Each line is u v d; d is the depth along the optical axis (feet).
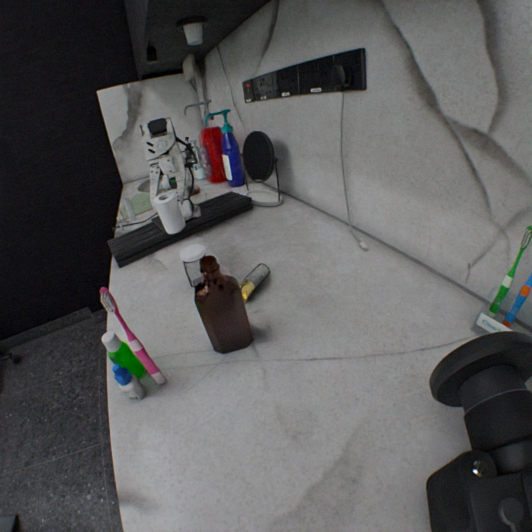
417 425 0.791
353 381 1.005
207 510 0.627
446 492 0.454
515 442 0.446
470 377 0.671
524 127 0.786
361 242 1.890
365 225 2.005
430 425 0.779
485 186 1.057
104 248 5.292
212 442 0.838
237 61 2.833
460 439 0.703
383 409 0.875
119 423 0.897
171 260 2.010
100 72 3.744
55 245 4.668
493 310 1.028
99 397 4.072
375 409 0.882
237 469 0.747
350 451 0.762
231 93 3.344
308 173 2.456
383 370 1.024
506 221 1.011
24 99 3.235
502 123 0.866
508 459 0.429
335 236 2.051
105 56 3.646
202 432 0.873
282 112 2.441
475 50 0.817
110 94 4.011
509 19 0.626
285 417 0.908
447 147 1.168
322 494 0.651
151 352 1.236
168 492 0.673
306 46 1.752
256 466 0.754
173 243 2.261
